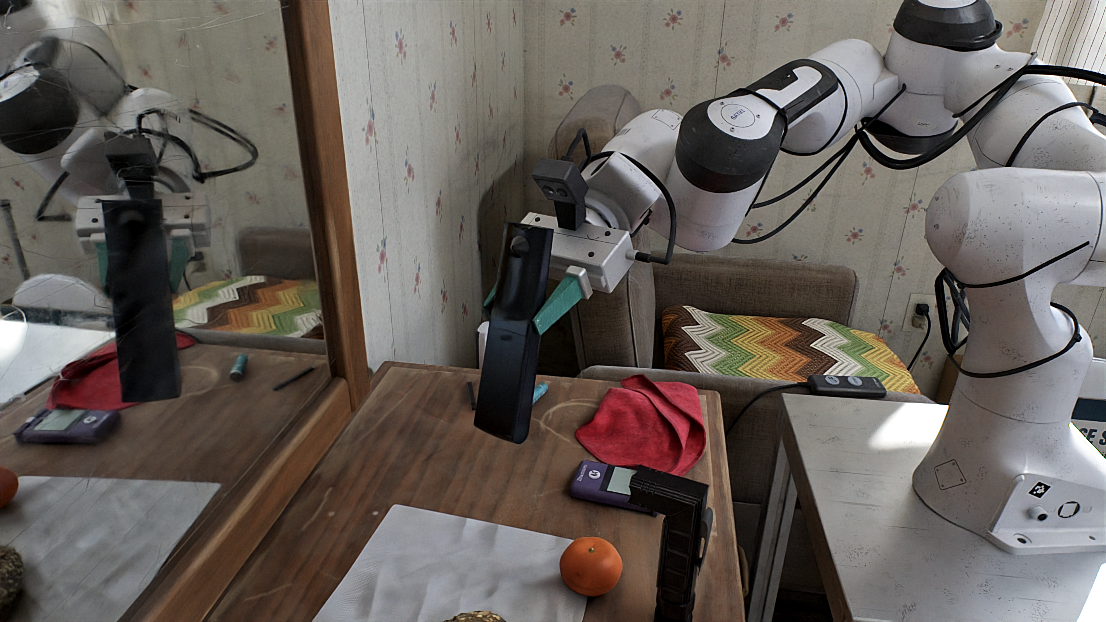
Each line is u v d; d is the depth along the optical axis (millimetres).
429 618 587
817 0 1693
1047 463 745
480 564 642
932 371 2043
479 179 1488
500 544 664
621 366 1407
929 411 1002
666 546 530
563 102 1881
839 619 711
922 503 825
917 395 1275
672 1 1741
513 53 1723
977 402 759
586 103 1383
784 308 1858
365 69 880
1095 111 781
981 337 741
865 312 1999
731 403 1280
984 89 828
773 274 1840
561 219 735
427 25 1093
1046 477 744
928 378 2053
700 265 1867
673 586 540
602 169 711
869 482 858
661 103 1845
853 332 1779
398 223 1035
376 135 930
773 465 1060
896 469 882
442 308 1292
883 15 1686
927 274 1928
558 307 688
